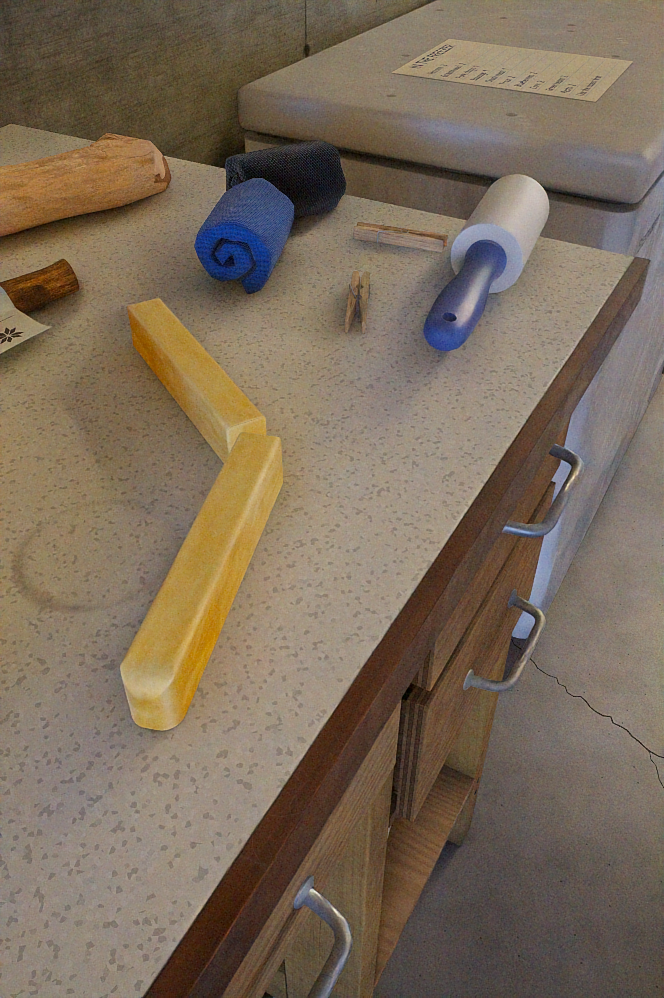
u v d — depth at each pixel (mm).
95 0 975
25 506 438
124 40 1033
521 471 467
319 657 365
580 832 1234
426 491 448
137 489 448
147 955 273
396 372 535
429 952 1109
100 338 565
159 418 497
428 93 1091
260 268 593
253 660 363
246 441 429
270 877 300
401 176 1070
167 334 508
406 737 610
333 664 362
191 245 674
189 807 312
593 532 1717
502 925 1135
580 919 1141
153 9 1059
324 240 682
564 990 1074
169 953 274
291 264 649
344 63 1200
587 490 1436
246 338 566
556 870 1192
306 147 689
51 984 266
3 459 467
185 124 1182
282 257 658
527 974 1088
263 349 555
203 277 632
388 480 454
